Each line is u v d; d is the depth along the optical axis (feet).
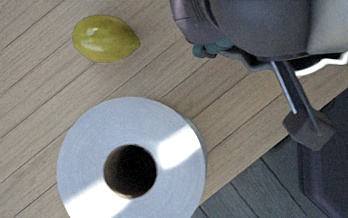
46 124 2.133
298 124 1.097
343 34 0.753
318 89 2.070
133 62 2.123
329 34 0.770
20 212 2.122
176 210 1.331
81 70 2.135
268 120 2.076
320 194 4.110
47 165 2.124
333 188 4.103
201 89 2.099
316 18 0.779
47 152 2.127
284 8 0.795
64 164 1.355
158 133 1.344
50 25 2.153
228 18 0.853
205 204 4.995
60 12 2.153
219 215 4.981
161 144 1.342
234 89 2.091
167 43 2.118
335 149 4.118
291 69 1.061
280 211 4.947
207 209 4.991
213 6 0.888
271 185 4.964
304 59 1.980
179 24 1.465
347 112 4.126
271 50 0.862
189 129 1.339
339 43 0.779
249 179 4.980
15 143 2.137
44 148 2.129
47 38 2.151
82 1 2.149
